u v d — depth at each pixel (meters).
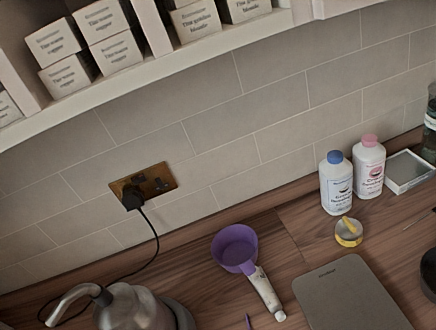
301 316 0.501
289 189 0.725
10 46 0.202
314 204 0.712
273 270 0.601
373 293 0.471
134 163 0.581
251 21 0.227
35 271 0.693
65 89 0.232
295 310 0.515
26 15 0.245
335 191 0.605
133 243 0.716
